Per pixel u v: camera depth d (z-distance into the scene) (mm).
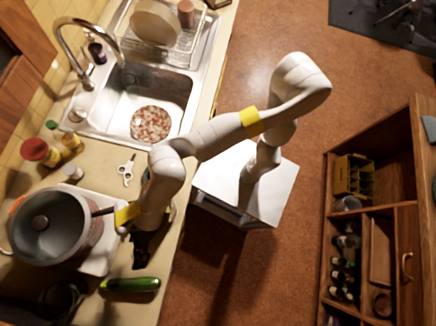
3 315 551
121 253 784
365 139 1635
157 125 1123
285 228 1787
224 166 1129
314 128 2105
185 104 1185
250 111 440
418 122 1116
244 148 1173
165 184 436
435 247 919
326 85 420
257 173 934
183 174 447
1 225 760
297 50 2377
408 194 1540
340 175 1769
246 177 1039
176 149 481
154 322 734
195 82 1031
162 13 906
